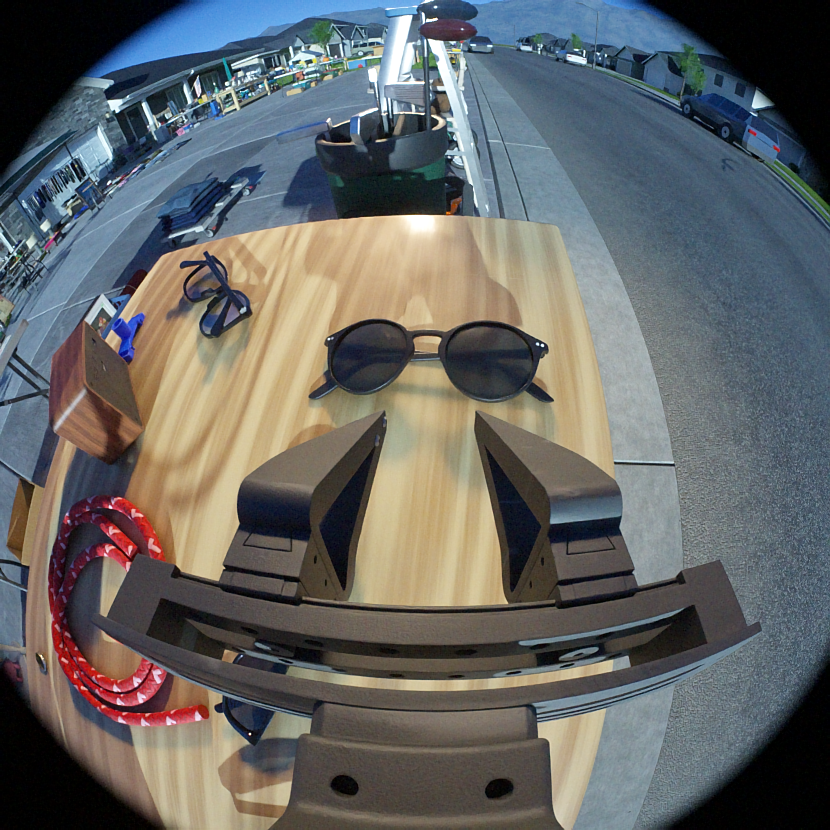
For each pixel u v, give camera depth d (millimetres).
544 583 69
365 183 507
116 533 164
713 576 55
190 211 1726
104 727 100
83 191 3351
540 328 219
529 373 182
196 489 185
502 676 72
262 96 7467
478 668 68
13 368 837
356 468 107
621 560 63
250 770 104
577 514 69
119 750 92
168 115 8744
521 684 127
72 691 108
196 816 76
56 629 120
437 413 196
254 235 312
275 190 2183
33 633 125
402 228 285
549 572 67
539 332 218
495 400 177
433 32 266
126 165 6804
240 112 5841
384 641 54
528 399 196
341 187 533
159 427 209
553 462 86
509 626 56
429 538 165
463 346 186
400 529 169
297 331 235
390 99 429
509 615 57
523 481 87
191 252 320
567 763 100
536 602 62
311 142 2783
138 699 112
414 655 58
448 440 188
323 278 260
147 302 287
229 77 7364
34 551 164
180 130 6303
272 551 69
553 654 69
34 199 4028
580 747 104
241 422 204
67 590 144
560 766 100
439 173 541
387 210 549
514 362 182
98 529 175
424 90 386
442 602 151
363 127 401
